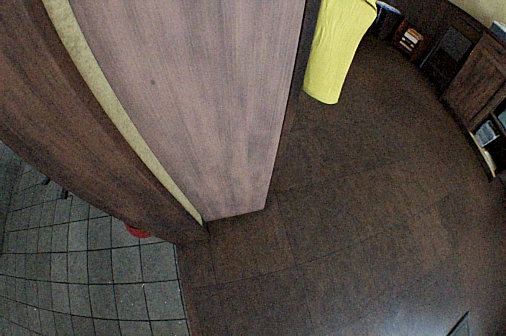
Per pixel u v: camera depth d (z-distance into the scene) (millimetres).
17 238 596
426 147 951
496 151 866
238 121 301
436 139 995
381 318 538
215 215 692
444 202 769
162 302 581
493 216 696
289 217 750
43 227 661
